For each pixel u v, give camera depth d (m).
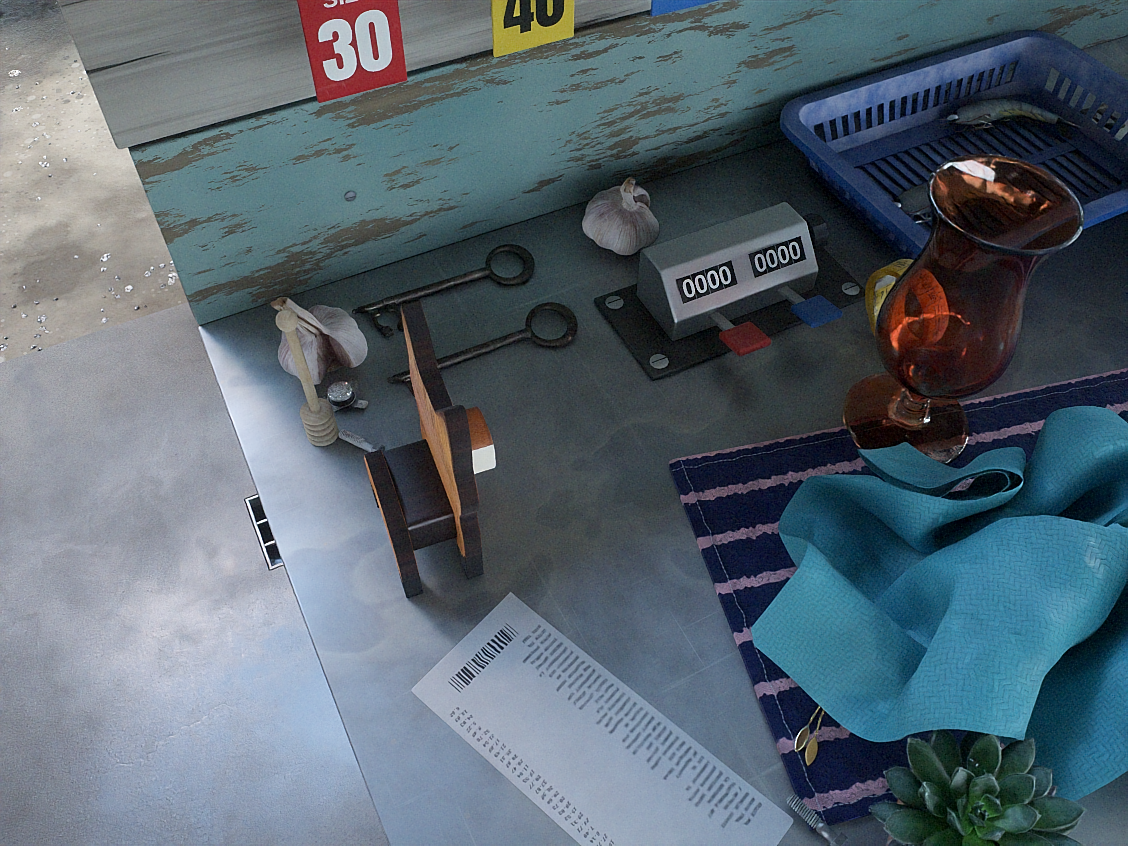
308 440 0.612
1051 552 0.452
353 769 1.293
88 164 2.118
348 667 0.517
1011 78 0.851
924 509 0.494
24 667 1.378
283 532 0.569
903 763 0.482
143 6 0.503
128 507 1.553
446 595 0.544
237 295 0.671
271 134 0.594
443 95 0.631
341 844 1.232
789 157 0.799
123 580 1.469
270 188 0.621
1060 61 0.827
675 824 0.466
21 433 1.646
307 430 0.600
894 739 0.441
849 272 0.712
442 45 0.603
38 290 1.867
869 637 0.466
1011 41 0.827
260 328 0.673
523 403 0.632
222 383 0.641
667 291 0.642
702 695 0.508
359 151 0.632
